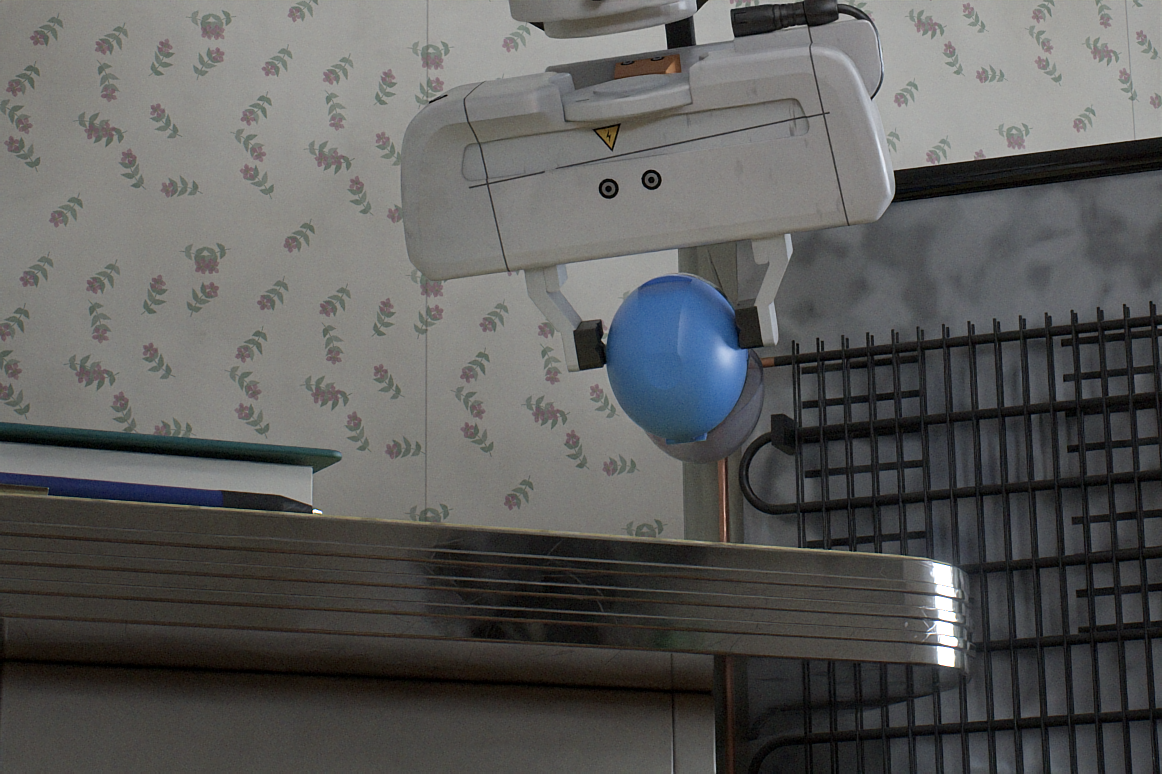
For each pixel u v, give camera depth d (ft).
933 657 4.021
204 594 3.600
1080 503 4.922
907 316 5.099
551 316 4.560
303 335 6.401
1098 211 5.046
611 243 4.511
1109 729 4.810
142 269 6.285
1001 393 4.976
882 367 5.088
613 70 4.725
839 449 5.072
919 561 4.050
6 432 3.729
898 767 4.896
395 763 3.946
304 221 6.473
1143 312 4.976
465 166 4.528
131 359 6.222
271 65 6.538
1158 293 4.977
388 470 6.402
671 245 4.506
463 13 6.777
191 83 6.445
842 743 4.935
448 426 6.489
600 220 4.509
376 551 3.709
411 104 6.659
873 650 3.977
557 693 4.072
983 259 5.085
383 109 6.626
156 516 3.604
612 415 6.667
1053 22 7.490
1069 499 4.929
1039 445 4.969
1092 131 7.451
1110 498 4.852
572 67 4.734
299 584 3.659
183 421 6.234
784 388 5.131
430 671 3.939
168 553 3.599
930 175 5.142
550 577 3.805
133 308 6.254
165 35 6.449
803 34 4.497
